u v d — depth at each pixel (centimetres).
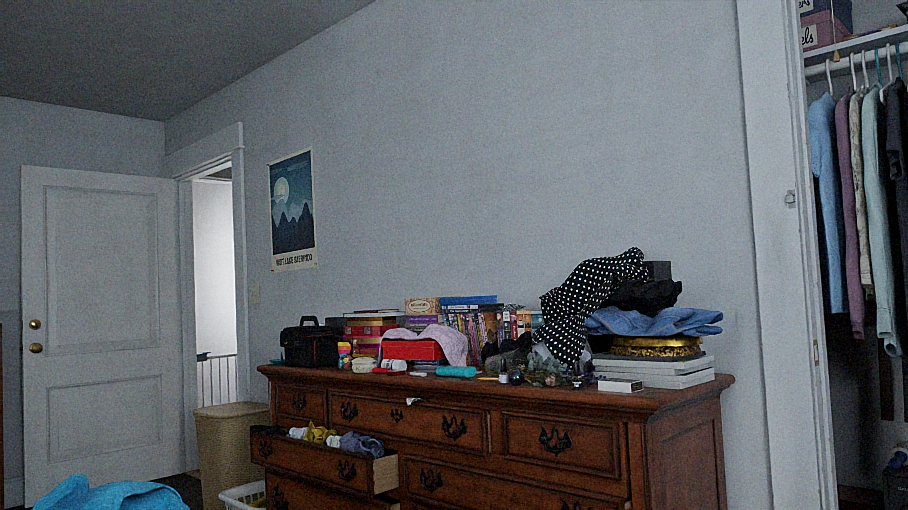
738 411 175.0
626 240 199.3
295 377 247.7
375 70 287.6
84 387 394.7
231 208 587.2
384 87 283.1
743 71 172.4
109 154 429.6
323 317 315.4
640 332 163.8
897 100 162.0
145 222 426.8
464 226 248.3
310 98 324.6
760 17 169.4
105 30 304.4
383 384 209.9
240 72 367.9
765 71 168.4
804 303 161.6
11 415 379.5
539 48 223.3
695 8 184.1
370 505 207.5
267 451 242.2
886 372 207.1
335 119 309.2
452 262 252.8
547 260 220.4
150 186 430.4
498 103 236.4
